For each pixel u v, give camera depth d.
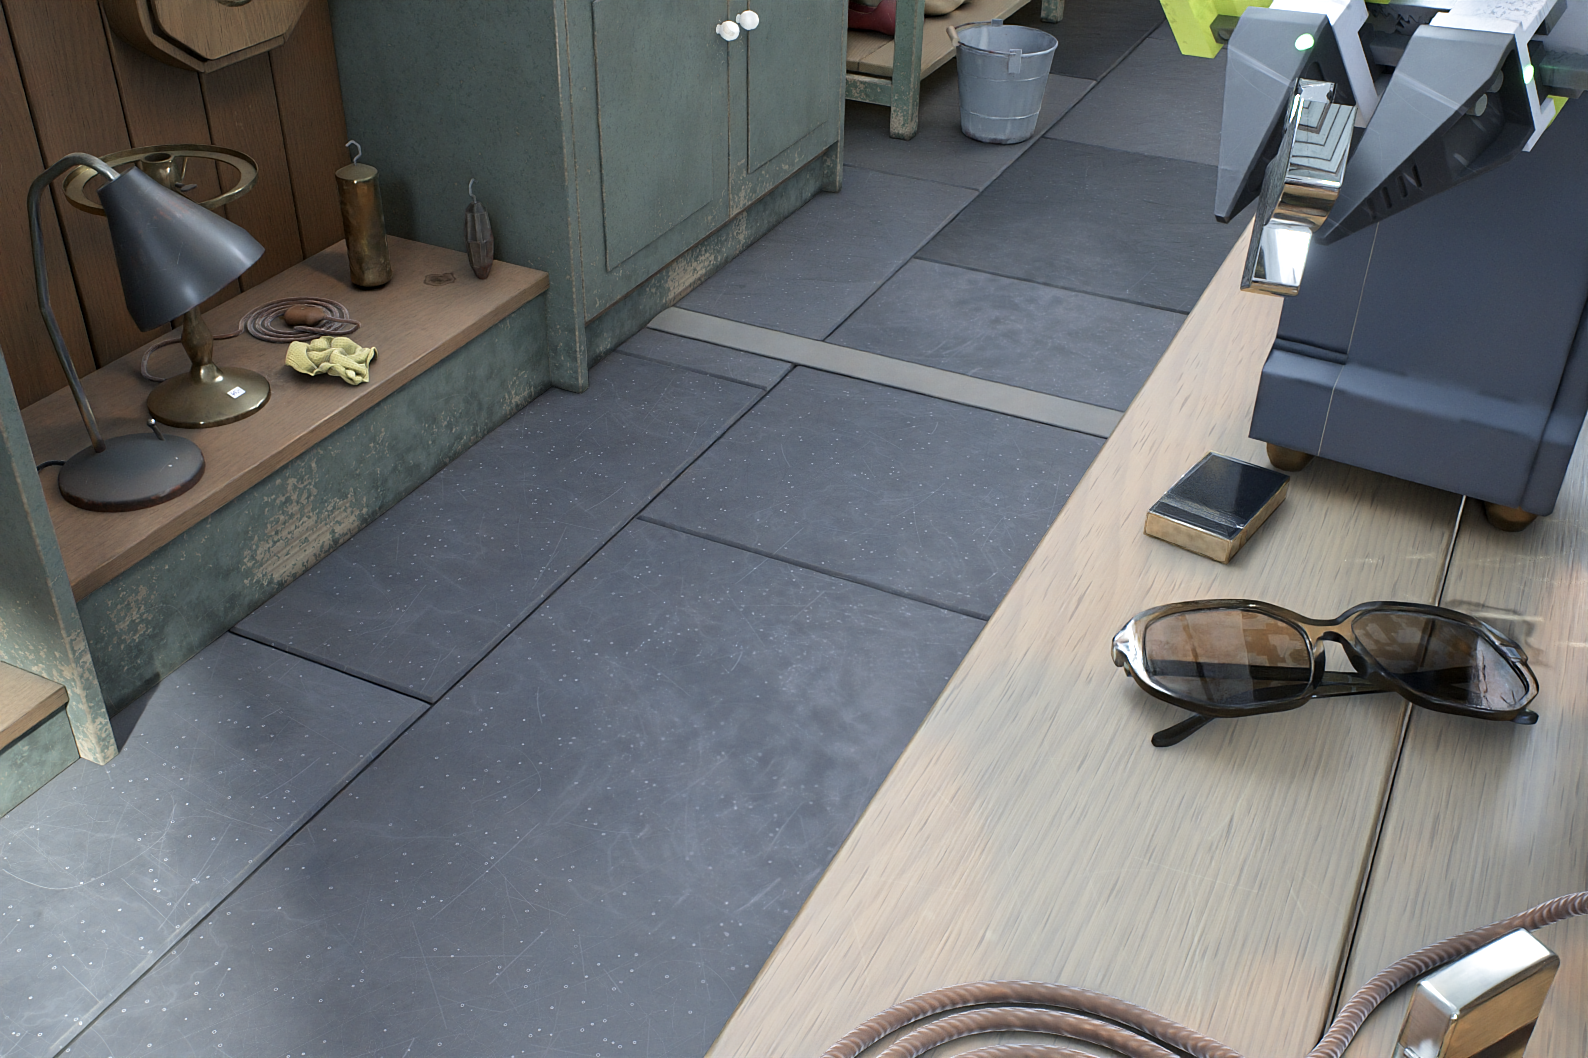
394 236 2.318
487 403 2.187
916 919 0.468
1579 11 0.420
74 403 1.888
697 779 1.630
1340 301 0.641
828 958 0.455
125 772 1.625
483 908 1.479
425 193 2.254
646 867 1.526
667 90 2.306
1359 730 0.543
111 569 1.626
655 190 2.348
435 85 2.152
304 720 1.697
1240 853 0.493
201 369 1.865
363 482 1.981
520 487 2.096
